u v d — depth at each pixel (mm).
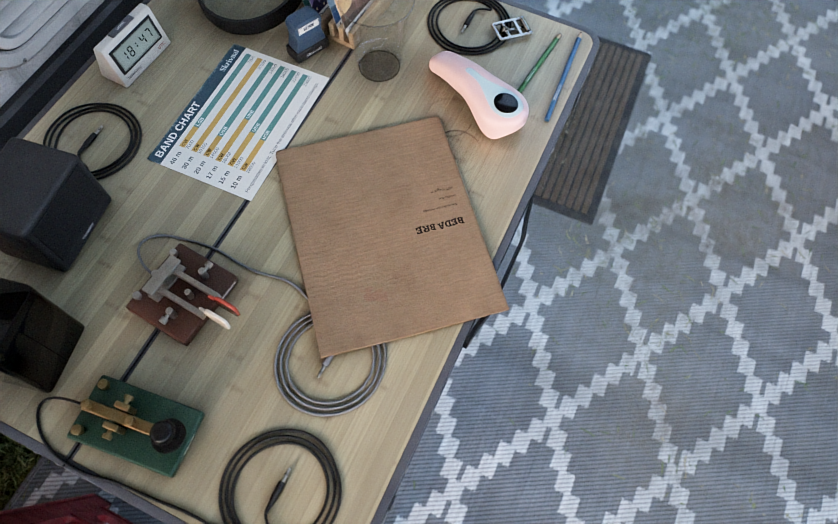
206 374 692
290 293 736
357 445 664
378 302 728
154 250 755
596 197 1606
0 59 797
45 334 645
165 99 853
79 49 903
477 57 902
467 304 732
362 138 830
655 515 1283
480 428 1348
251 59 887
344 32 885
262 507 635
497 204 797
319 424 672
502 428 1350
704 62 1818
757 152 1685
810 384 1413
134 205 781
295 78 874
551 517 1276
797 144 1700
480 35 920
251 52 892
